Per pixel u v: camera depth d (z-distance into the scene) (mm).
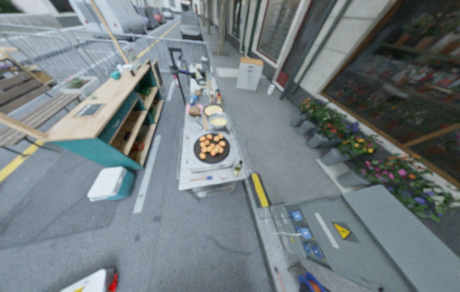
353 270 607
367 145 1632
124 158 1408
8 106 1551
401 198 1192
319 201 761
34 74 2620
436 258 451
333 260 709
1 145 1337
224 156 908
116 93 1479
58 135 970
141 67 2136
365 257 550
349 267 624
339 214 646
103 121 1130
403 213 552
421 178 1328
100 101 1335
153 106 2671
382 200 588
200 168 862
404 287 441
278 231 1305
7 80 1591
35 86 1829
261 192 1537
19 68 2397
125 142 1516
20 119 1609
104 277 950
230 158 922
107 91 1488
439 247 473
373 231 500
